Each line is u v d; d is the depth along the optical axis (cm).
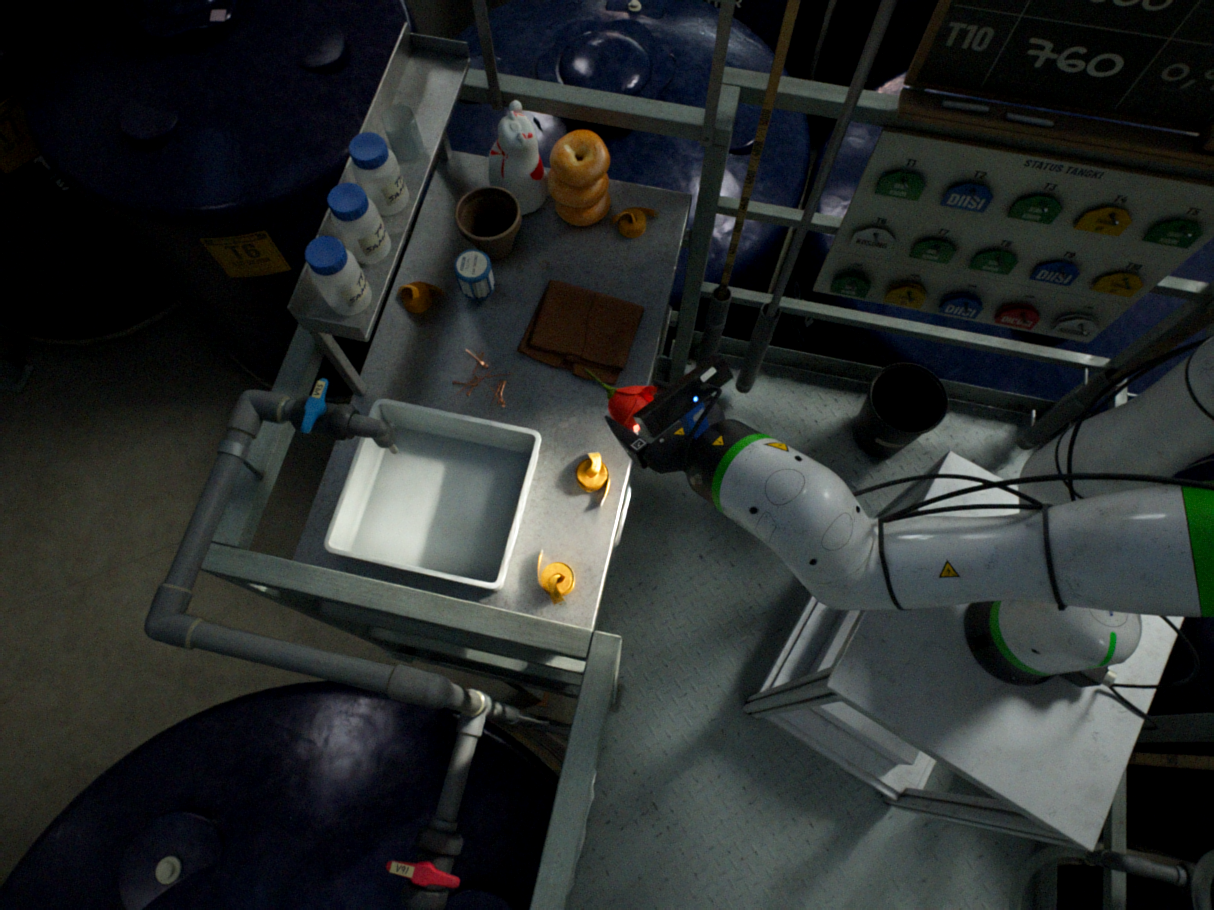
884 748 177.4
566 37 335.8
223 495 101.8
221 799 207.7
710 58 354.6
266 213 355.6
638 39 335.0
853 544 83.3
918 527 85.8
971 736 119.8
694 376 91.7
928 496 132.7
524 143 135.3
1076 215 147.5
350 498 125.9
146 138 341.8
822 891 189.1
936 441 228.2
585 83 321.8
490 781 215.2
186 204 348.2
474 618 107.8
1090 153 135.9
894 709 121.2
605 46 325.1
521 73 347.8
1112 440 95.3
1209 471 173.2
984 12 115.2
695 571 215.7
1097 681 115.8
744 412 231.7
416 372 139.4
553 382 138.6
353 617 141.2
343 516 124.7
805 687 137.8
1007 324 178.2
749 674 206.4
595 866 191.3
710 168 145.4
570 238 148.7
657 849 192.5
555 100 138.6
